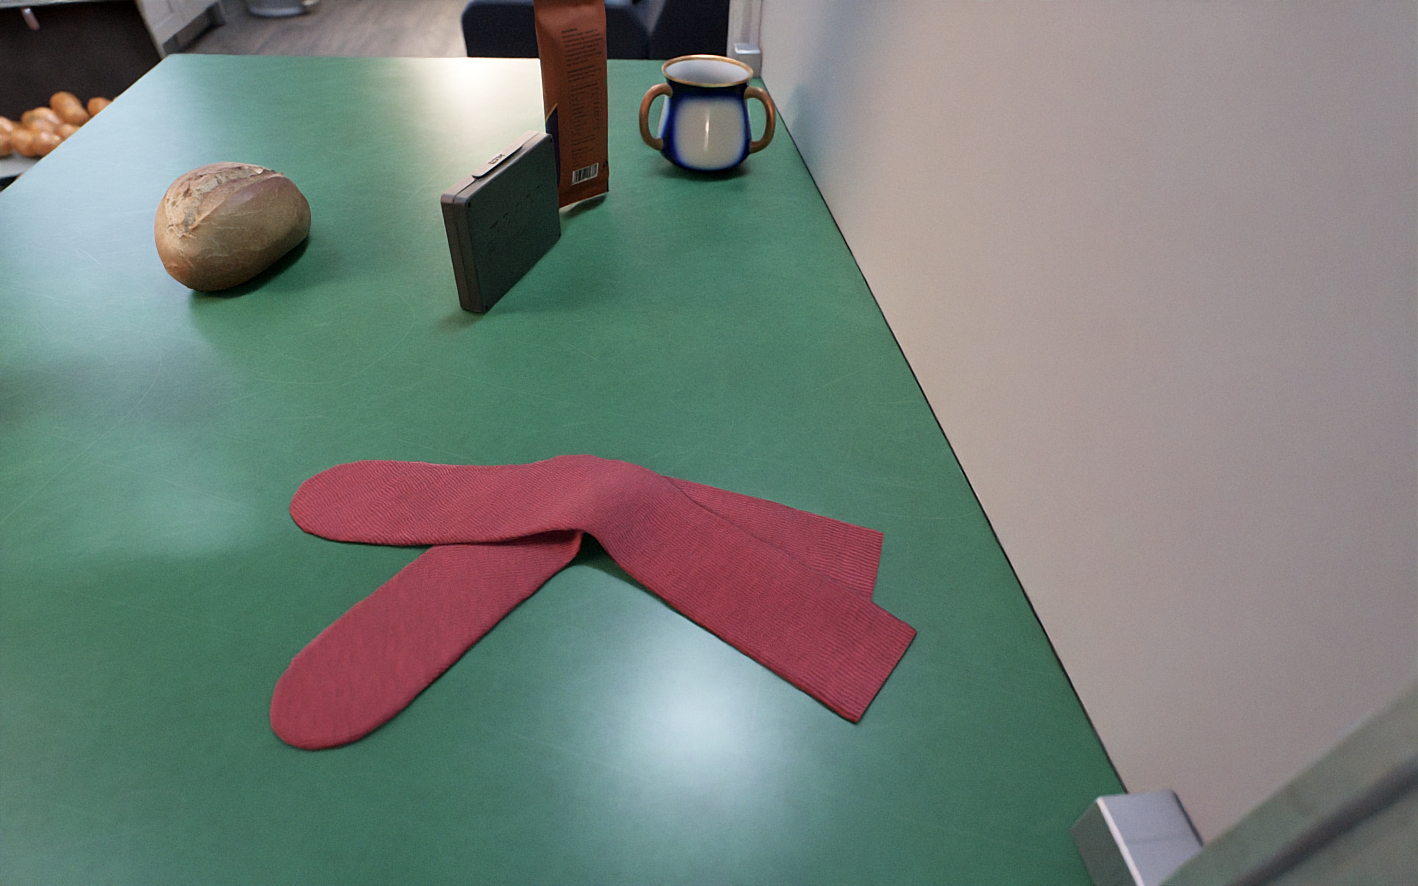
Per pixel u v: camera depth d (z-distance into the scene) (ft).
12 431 1.746
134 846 1.135
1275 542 0.954
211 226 2.073
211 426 1.789
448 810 1.192
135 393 1.860
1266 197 0.941
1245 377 0.986
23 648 1.358
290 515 1.606
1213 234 1.025
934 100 1.847
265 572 1.499
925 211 1.934
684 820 1.199
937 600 1.529
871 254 2.343
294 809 1.182
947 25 1.758
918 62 1.926
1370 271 0.821
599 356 2.055
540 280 2.316
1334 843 0.785
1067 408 1.376
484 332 2.110
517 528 1.569
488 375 1.975
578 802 1.211
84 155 2.781
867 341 2.166
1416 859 0.677
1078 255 1.319
